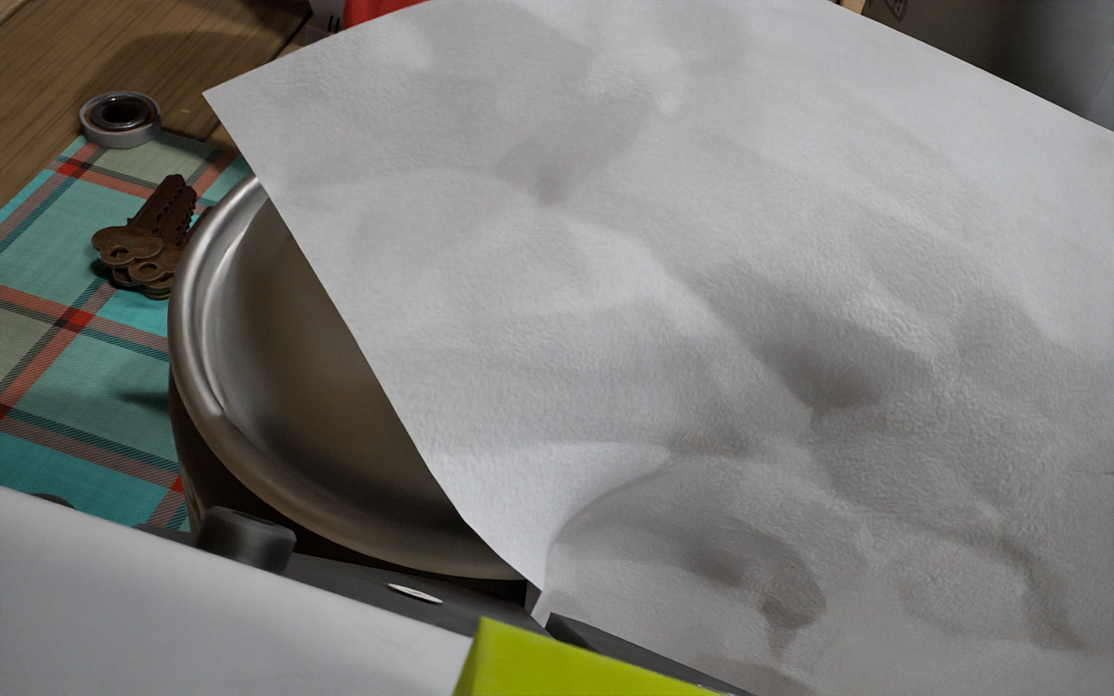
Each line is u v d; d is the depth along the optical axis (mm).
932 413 128
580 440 117
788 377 126
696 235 120
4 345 423
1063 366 131
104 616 57
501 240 118
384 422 151
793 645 151
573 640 115
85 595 58
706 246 120
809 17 153
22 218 468
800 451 131
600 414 117
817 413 129
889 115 134
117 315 438
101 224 470
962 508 134
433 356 114
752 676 156
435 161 125
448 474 112
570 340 115
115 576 60
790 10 153
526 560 115
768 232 121
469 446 113
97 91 533
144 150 504
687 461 130
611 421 118
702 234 120
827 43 145
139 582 61
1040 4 249
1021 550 137
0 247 456
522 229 118
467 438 113
